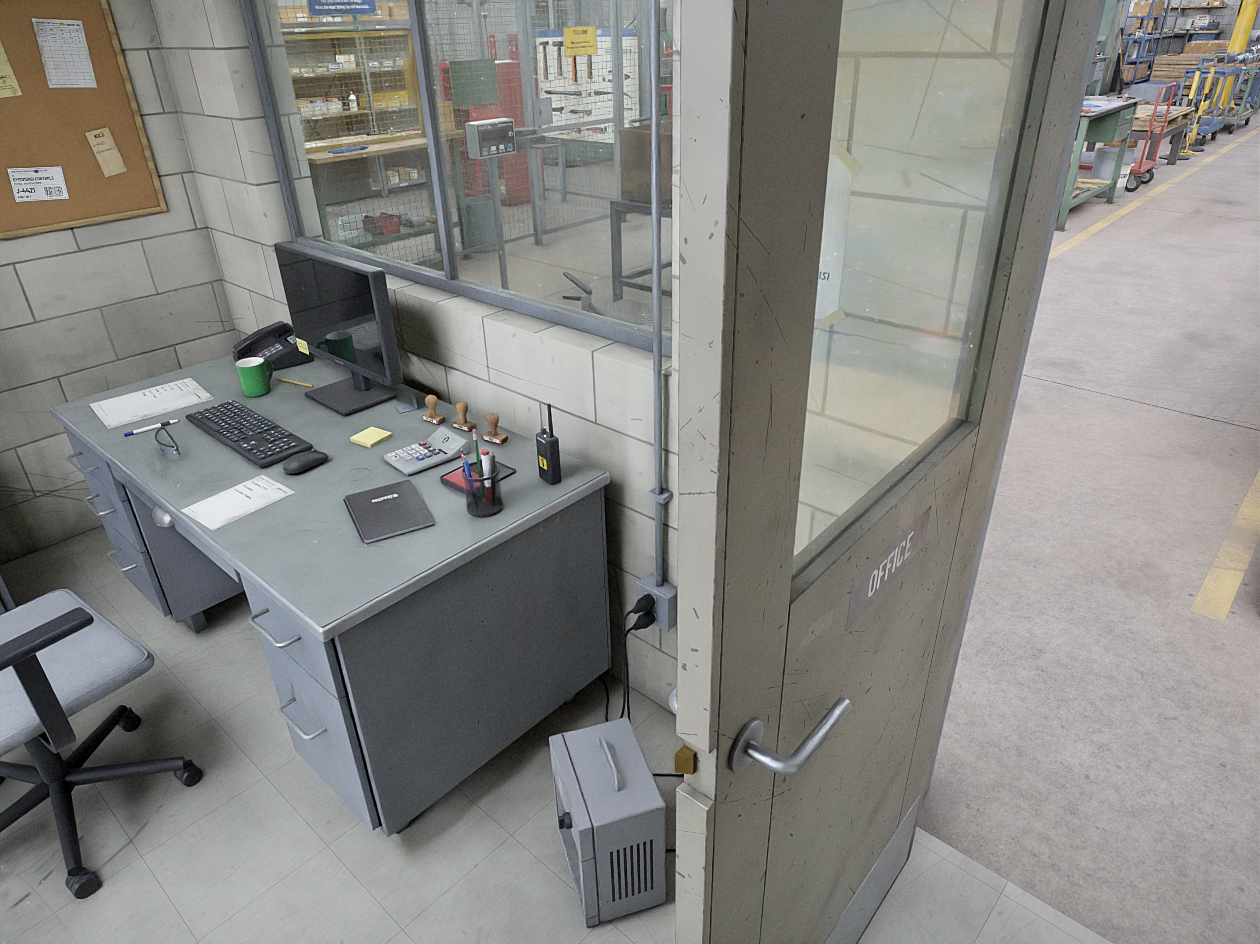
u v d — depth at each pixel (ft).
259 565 5.442
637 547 6.880
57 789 6.420
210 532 5.812
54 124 8.853
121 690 7.911
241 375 7.778
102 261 9.615
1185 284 18.077
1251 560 9.230
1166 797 6.535
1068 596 8.763
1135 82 60.595
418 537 5.683
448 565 5.450
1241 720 7.205
